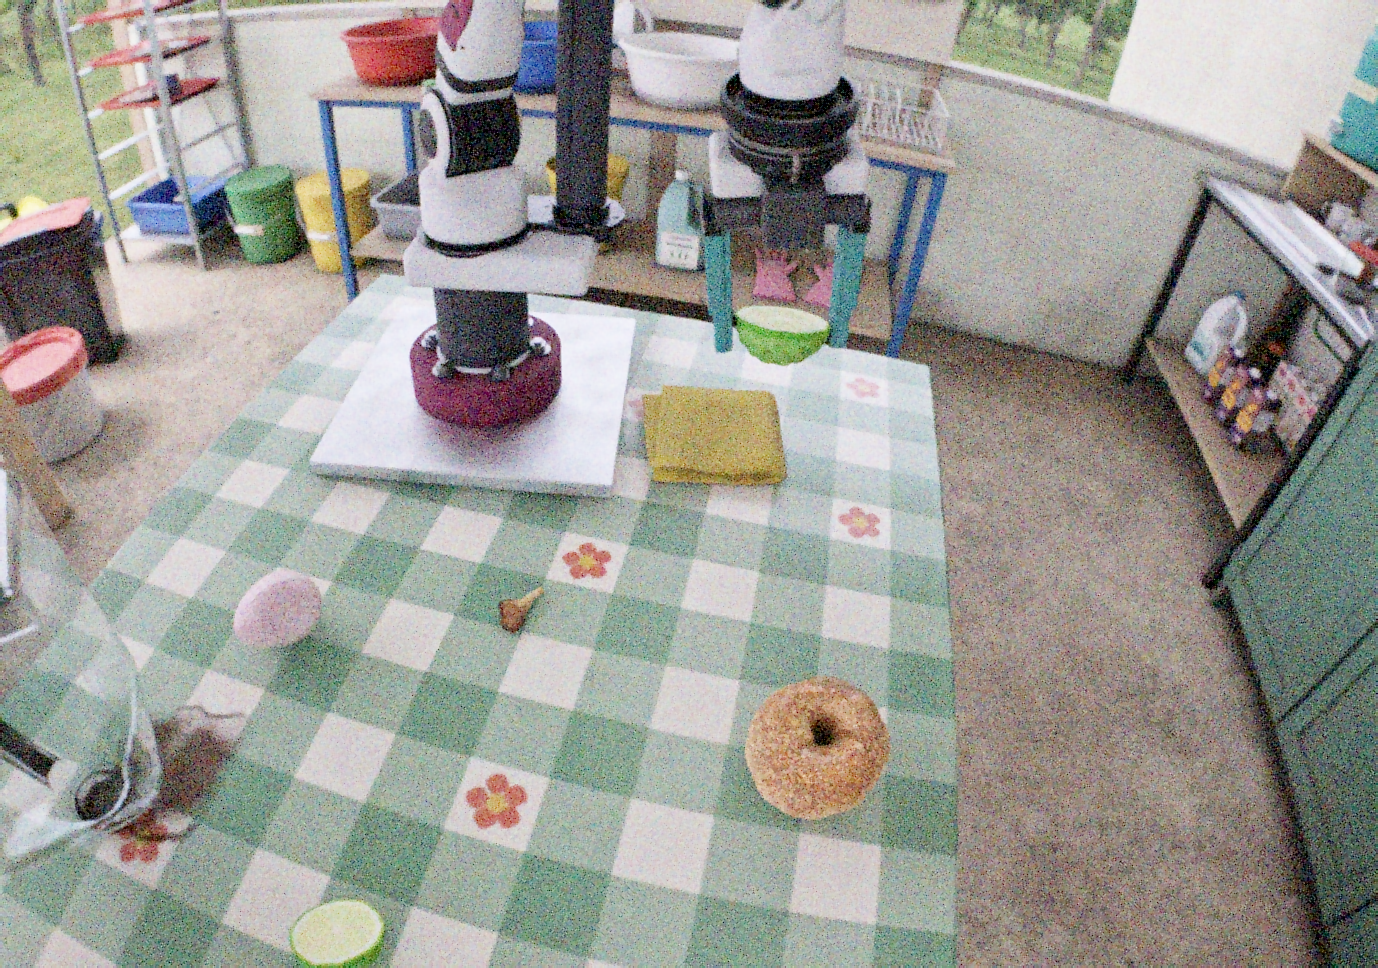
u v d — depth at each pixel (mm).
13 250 1680
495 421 774
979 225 2321
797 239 376
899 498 779
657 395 844
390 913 436
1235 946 1070
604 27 600
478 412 762
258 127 2526
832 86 329
